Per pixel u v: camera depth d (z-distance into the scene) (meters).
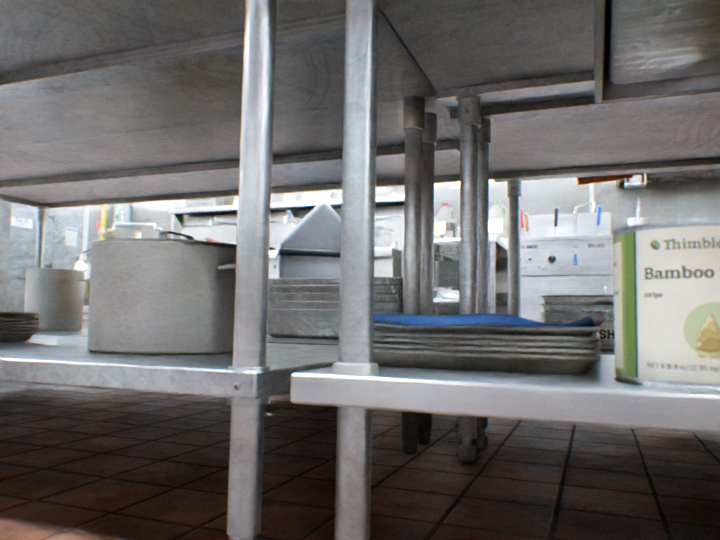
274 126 1.793
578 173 2.093
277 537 0.854
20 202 2.979
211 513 0.954
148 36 1.231
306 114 1.683
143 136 1.915
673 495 1.101
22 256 8.412
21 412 1.903
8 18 1.166
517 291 2.146
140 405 2.098
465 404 0.650
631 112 1.543
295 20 1.152
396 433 1.660
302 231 2.631
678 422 0.577
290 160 2.092
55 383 0.844
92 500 1.010
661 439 1.641
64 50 1.303
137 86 1.500
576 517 0.966
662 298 0.631
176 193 2.790
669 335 0.624
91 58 1.328
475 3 1.029
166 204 5.782
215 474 1.192
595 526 0.925
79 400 2.194
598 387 0.617
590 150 1.887
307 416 1.924
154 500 1.016
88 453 1.354
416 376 0.704
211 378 0.754
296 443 1.503
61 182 2.462
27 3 1.109
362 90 0.736
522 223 3.795
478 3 1.029
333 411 2.038
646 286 0.645
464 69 1.299
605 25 1.038
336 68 1.371
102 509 0.964
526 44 1.177
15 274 8.307
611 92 1.026
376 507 1.000
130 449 1.402
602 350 1.500
